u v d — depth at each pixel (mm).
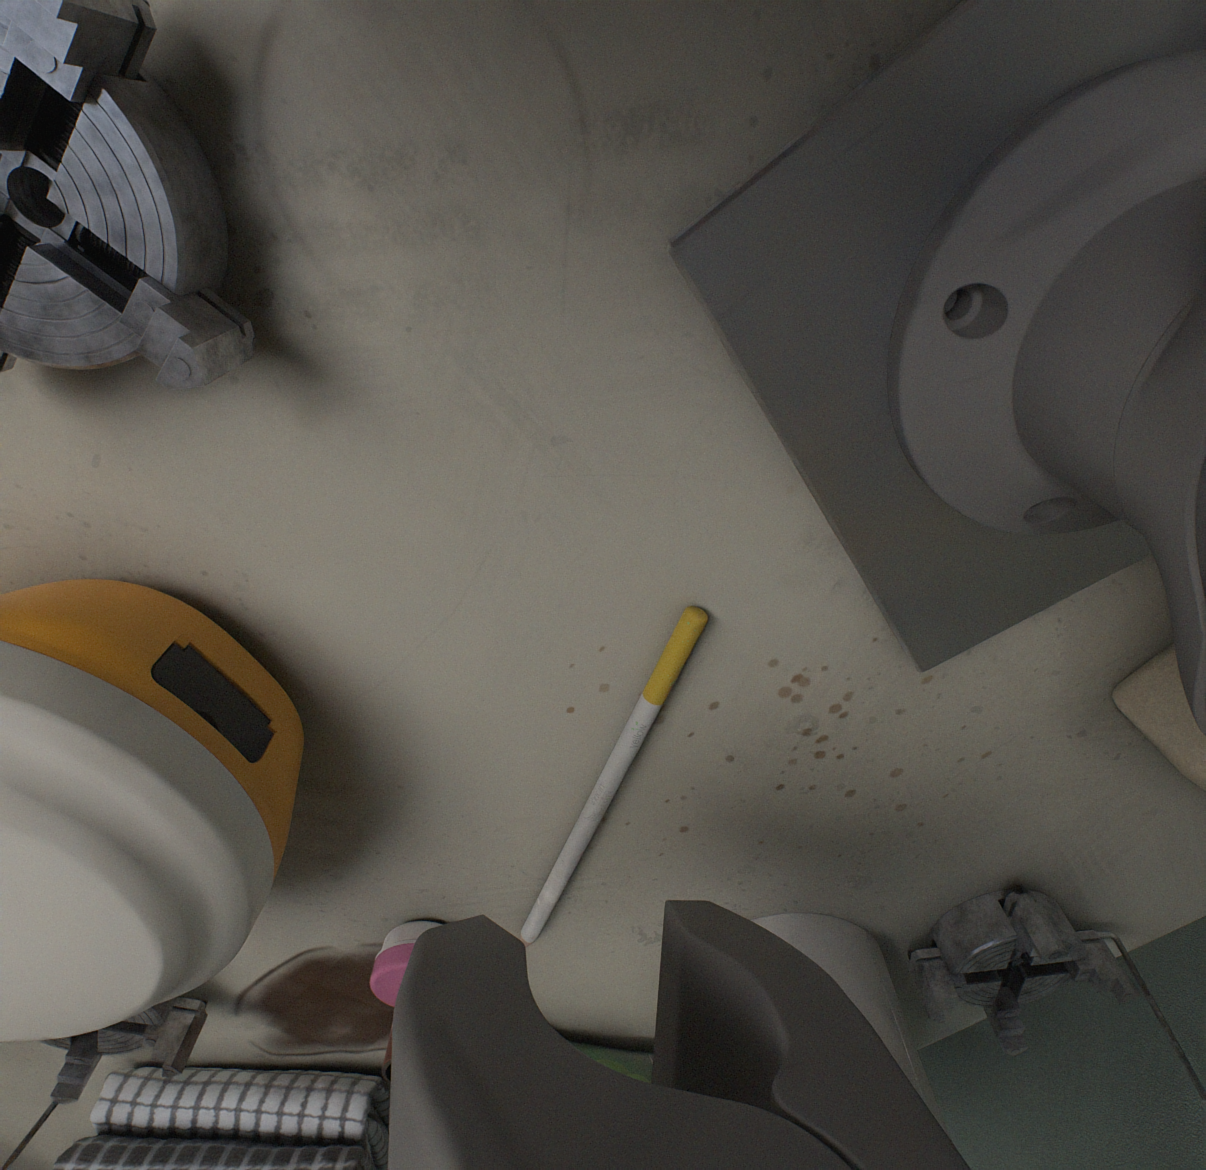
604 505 200
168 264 141
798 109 149
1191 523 114
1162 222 126
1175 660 231
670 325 173
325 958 321
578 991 349
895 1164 93
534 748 253
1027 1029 407
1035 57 140
